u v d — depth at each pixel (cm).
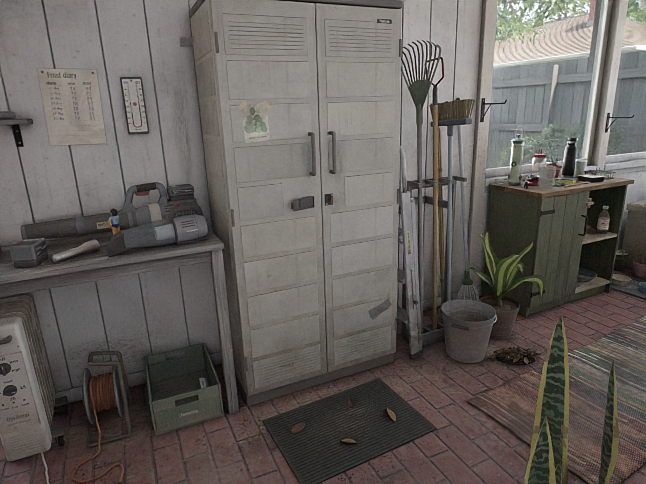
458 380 213.9
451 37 246.4
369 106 186.0
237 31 156.5
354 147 187.8
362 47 177.9
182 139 199.5
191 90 196.0
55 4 167.7
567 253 271.2
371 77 183.1
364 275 206.8
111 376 185.9
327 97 177.1
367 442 175.2
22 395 156.9
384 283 213.0
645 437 171.7
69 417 196.8
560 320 71.5
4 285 146.3
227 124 163.3
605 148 323.3
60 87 174.8
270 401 203.7
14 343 151.8
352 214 195.7
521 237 266.2
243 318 185.9
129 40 181.1
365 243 202.5
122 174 193.6
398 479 157.9
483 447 171.3
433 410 193.4
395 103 191.3
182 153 201.0
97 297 200.8
